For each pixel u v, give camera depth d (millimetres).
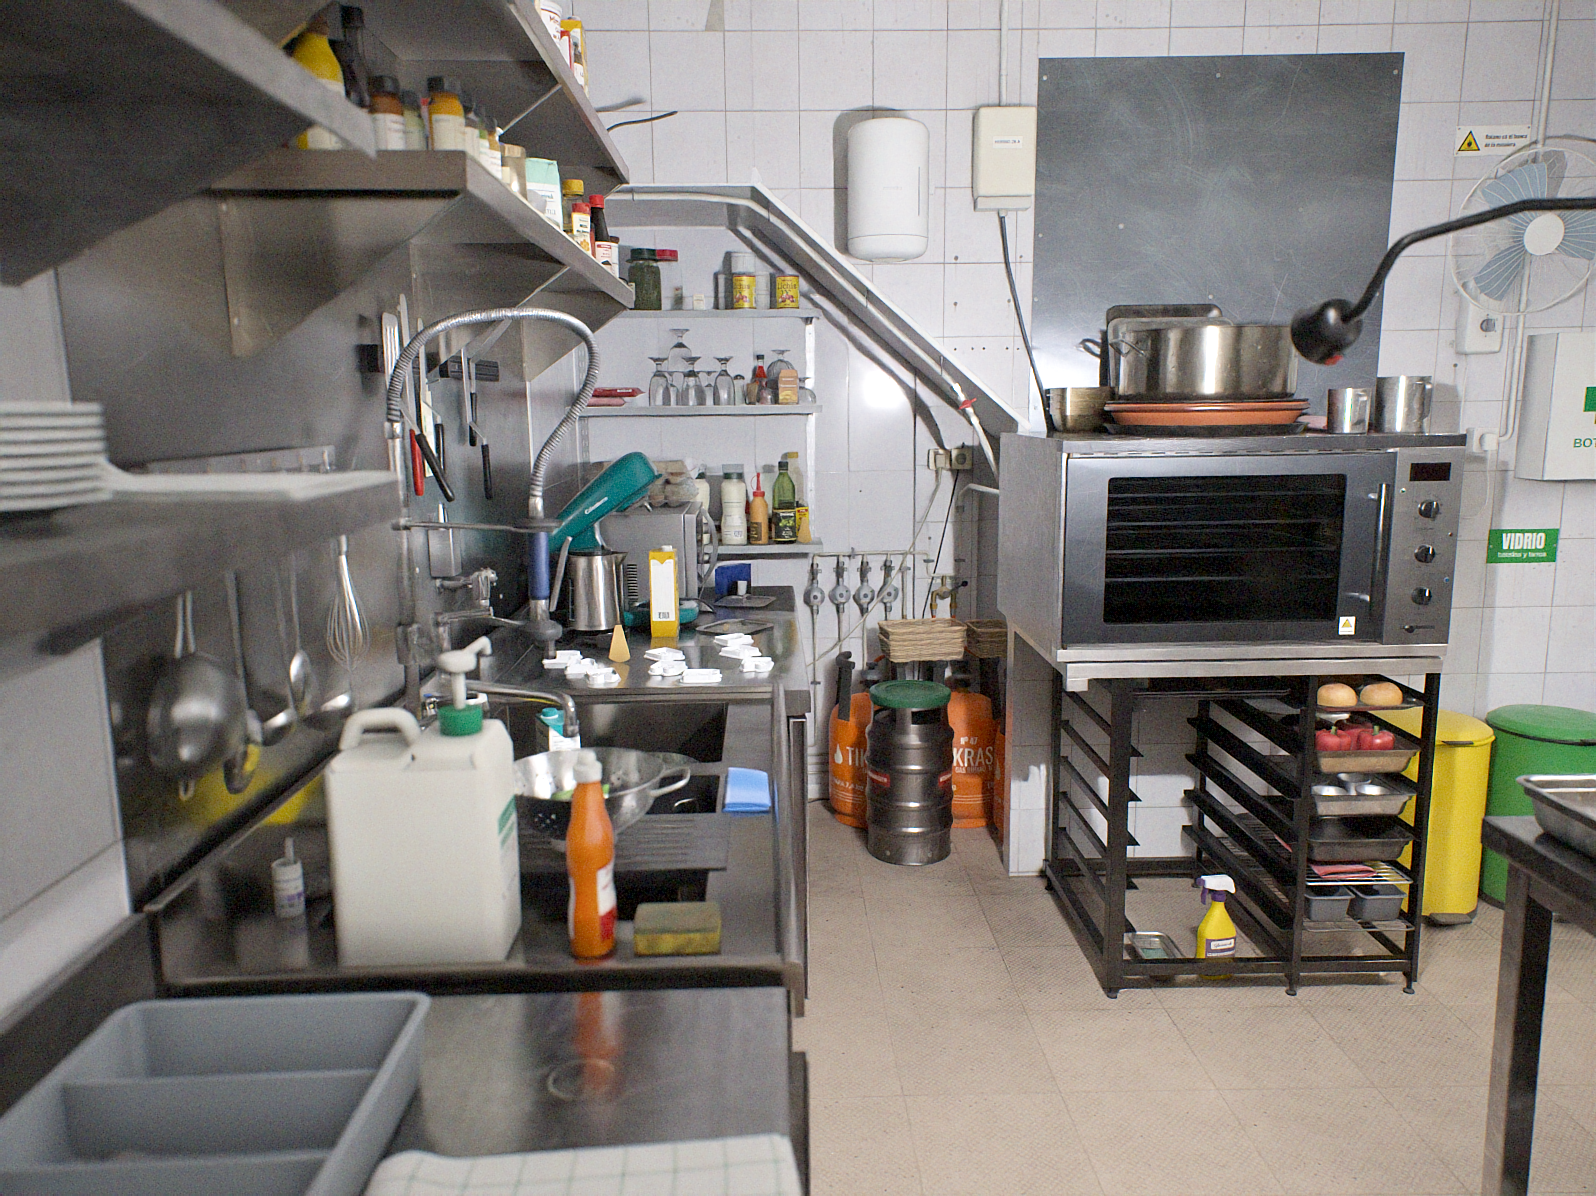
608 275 2659
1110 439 2580
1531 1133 1602
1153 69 3163
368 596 1902
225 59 754
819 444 4062
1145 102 3176
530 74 2136
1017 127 3098
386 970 1219
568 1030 1126
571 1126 978
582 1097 1018
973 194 3182
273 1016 1043
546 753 1670
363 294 1904
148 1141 946
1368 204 3238
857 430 4058
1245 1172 2209
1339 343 1359
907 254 3052
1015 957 3046
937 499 4057
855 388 4033
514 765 1625
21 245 986
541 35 1897
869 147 2981
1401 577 2651
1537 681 3489
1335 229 3247
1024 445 2959
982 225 3220
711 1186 893
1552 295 3297
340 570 1674
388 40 2015
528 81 2138
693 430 4042
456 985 1219
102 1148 946
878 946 3114
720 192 3289
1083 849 3541
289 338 1607
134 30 786
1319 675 2864
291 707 1447
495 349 2826
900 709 3573
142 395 1230
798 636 2979
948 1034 2683
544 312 1766
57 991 1026
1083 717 3470
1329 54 3169
